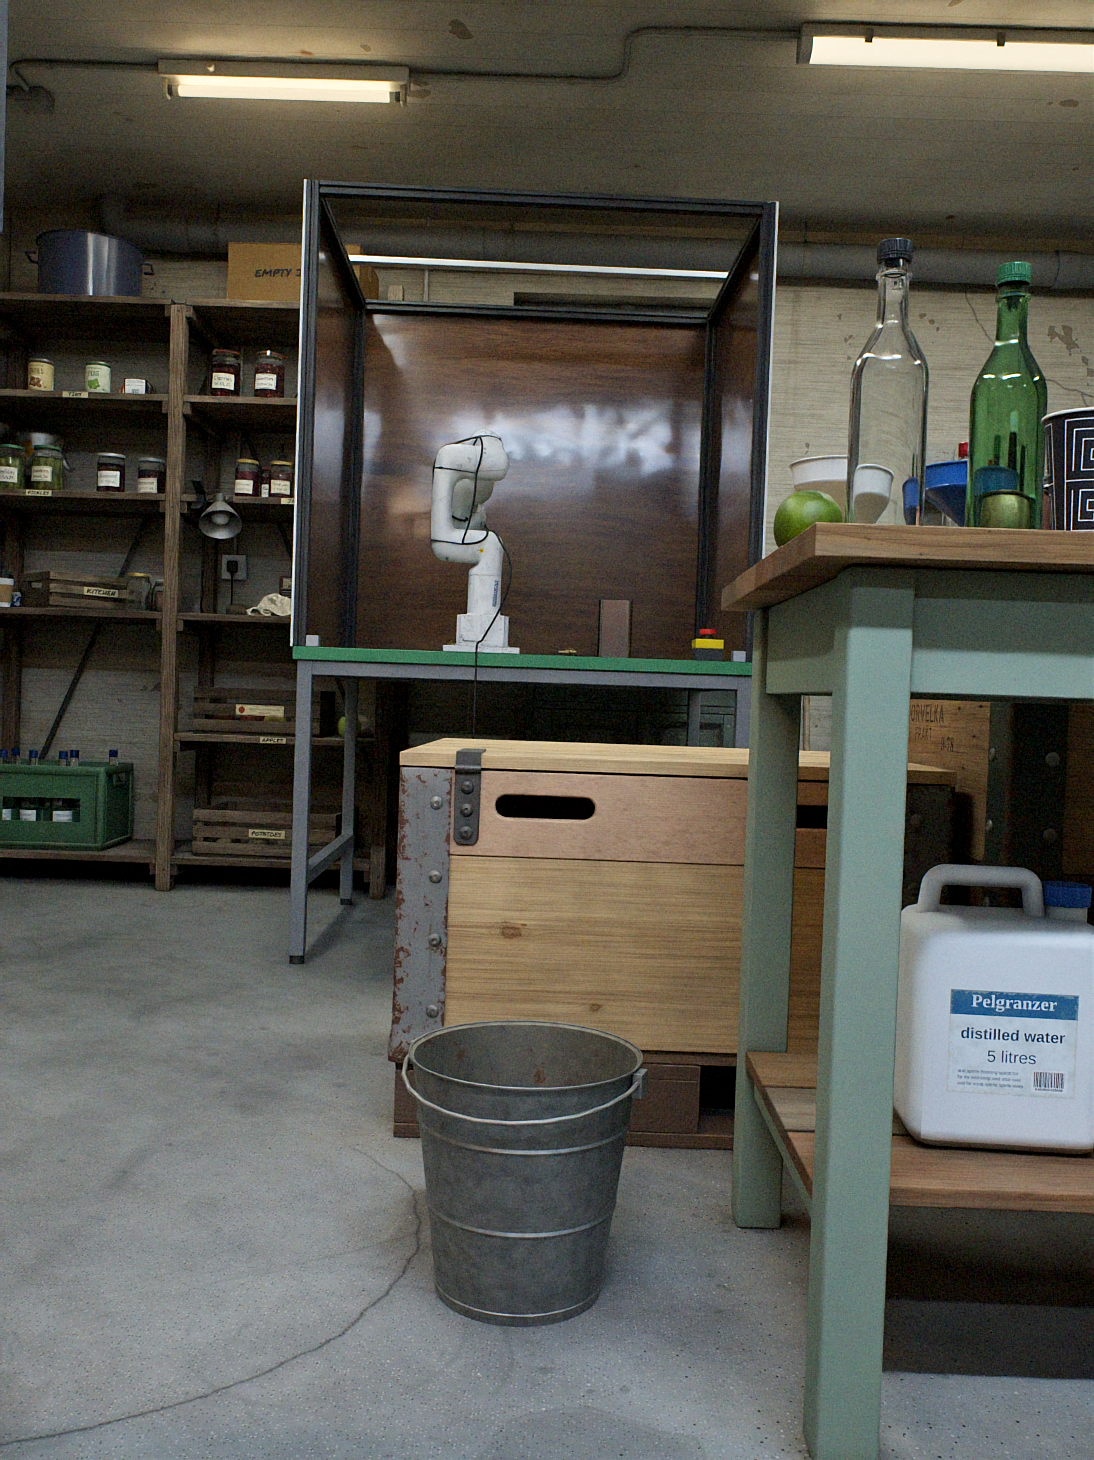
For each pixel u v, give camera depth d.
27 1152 1.673
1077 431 1.048
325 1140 1.757
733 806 1.757
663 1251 1.439
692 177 3.811
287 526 4.254
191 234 4.096
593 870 1.762
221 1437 1.053
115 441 4.254
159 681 4.269
